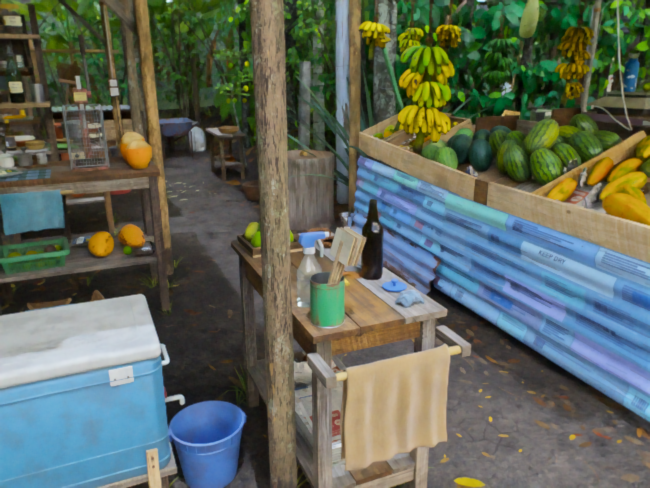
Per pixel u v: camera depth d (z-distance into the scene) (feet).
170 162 27.111
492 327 10.547
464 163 12.157
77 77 10.231
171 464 5.683
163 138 27.422
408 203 12.809
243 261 7.516
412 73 11.500
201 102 36.741
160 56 32.144
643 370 7.560
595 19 16.521
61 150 15.170
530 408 8.151
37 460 5.097
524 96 20.725
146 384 5.292
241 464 7.077
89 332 5.468
